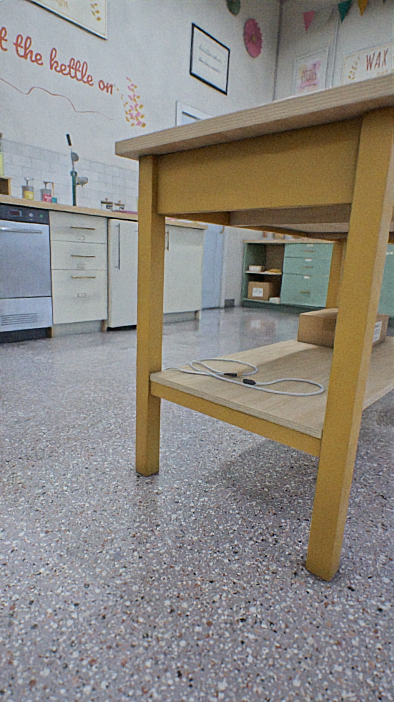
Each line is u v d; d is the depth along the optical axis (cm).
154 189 94.4
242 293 528.7
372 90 56.3
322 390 95.6
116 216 298.0
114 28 332.6
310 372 112.6
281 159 73.0
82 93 322.6
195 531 89.8
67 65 309.4
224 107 447.7
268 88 500.0
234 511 97.6
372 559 83.7
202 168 85.2
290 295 480.5
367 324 65.9
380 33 422.0
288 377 106.7
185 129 79.4
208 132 75.9
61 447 125.7
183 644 63.4
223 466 118.6
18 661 59.7
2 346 253.3
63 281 280.1
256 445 133.1
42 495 100.5
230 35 433.8
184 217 105.9
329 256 442.0
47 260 267.8
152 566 79.1
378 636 66.3
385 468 121.8
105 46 329.7
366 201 62.6
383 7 416.8
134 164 372.5
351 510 100.1
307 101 62.6
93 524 90.6
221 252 491.8
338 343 68.9
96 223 291.0
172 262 355.2
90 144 336.0
